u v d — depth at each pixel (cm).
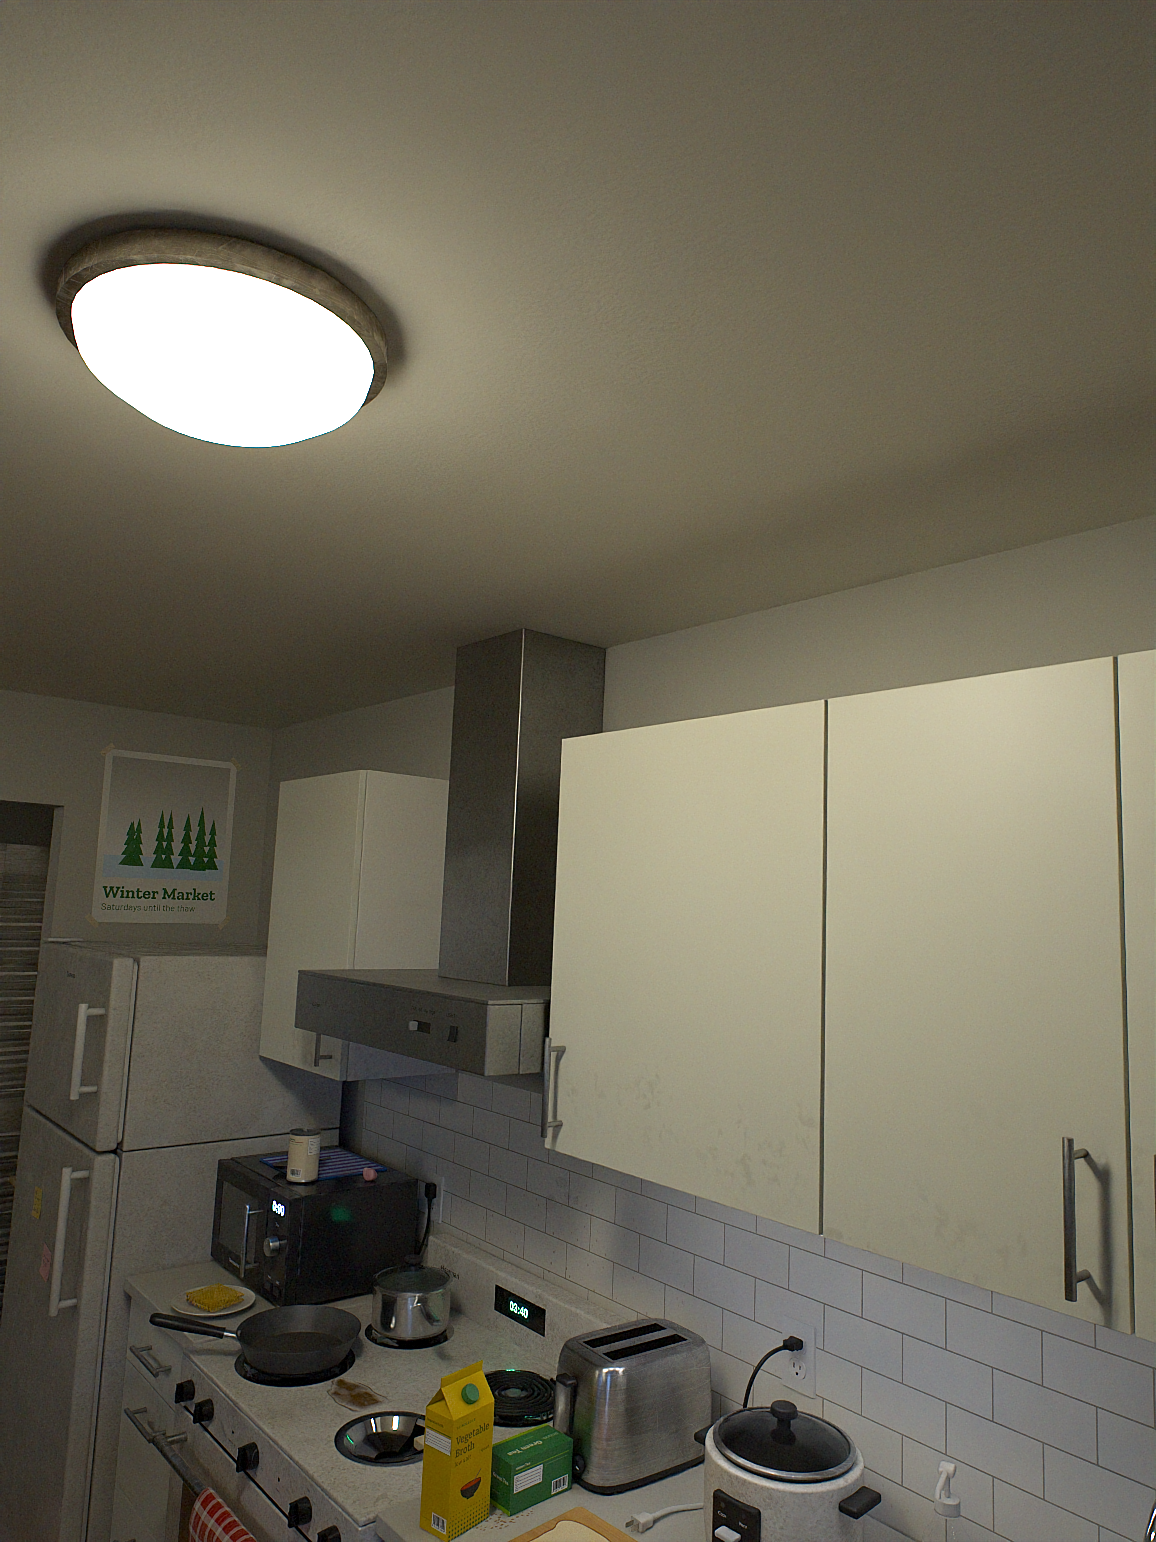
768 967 152.3
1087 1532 141.0
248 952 301.6
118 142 83.9
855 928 141.8
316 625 230.6
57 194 90.5
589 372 117.0
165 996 268.0
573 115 79.1
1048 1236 117.7
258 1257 246.1
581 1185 225.4
